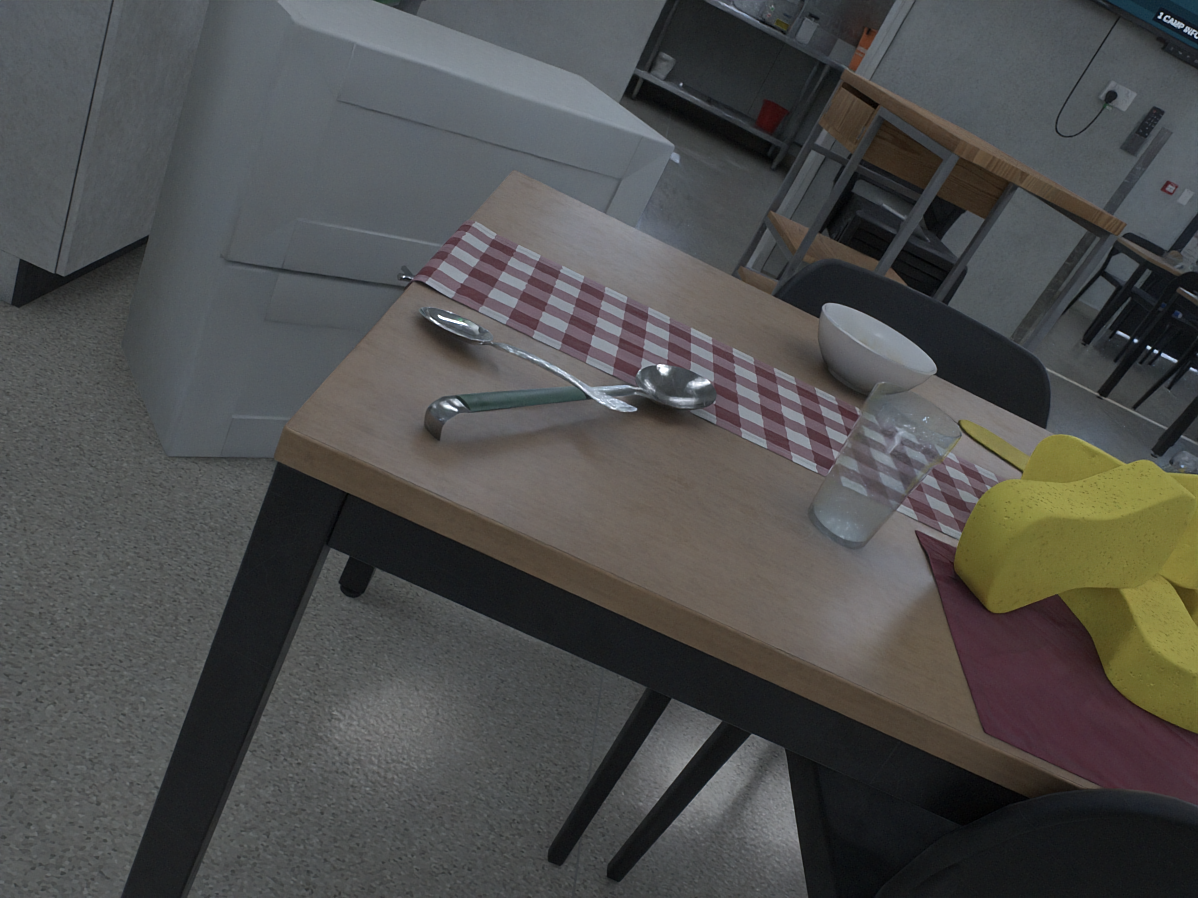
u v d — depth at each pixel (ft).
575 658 5.528
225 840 3.732
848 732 2.081
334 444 1.897
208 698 2.210
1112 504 2.500
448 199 5.392
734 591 2.090
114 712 3.980
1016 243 13.450
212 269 5.017
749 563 2.221
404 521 1.971
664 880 4.489
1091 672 2.518
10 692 3.855
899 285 4.820
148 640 4.351
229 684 2.185
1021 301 13.786
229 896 3.561
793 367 3.598
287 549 2.008
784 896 4.725
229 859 3.677
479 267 3.037
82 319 6.195
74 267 5.957
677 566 2.074
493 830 4.307
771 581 2.196
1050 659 2.477
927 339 4.909
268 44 4.582
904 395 3.932
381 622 5.090
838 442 3.132
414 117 4.953
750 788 5.260
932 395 4.118
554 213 3.922
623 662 2.065
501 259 3.186
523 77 5.681
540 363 2.456
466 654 5.167
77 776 3.688
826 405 3.390
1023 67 12.496
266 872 3.697
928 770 2.103
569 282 3.291
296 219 4.959
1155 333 17.993
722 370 3.223
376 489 1.910
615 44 12.709
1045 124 12.759
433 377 2.306
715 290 4.010
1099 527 2.468
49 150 5.545
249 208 4.781
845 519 2.658
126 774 3.780
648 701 3.941
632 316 3.282
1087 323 26.921
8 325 5.811
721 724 3.858
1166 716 2.456
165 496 5.173
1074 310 27.831
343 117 4.773
